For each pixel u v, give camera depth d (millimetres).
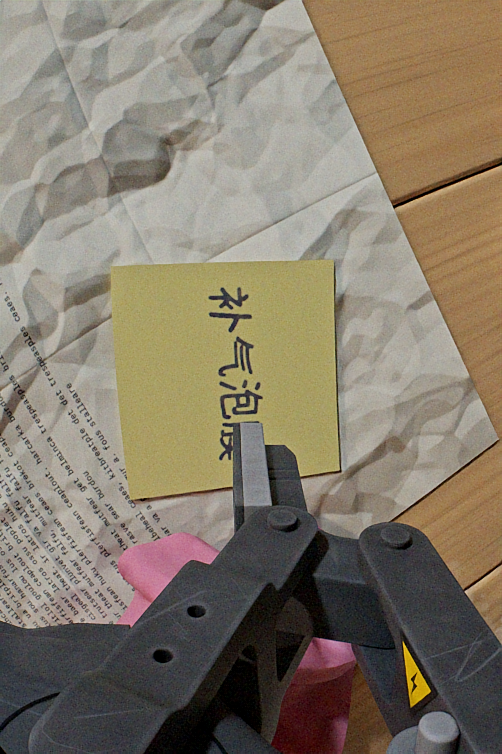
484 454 268
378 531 106
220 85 189
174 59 179
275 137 203
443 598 92
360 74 217
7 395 162
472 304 256
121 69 169
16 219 158
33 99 154
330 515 231
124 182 177
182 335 193
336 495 232
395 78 225
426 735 67
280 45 198
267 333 209
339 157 217
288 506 107
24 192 158
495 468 273
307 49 204
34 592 170
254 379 209
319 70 207
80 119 165
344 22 210
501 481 275
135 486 189
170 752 53
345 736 245
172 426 194
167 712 53
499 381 268
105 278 178
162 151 182
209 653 65
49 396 171
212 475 204
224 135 193
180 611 71
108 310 179
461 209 248
